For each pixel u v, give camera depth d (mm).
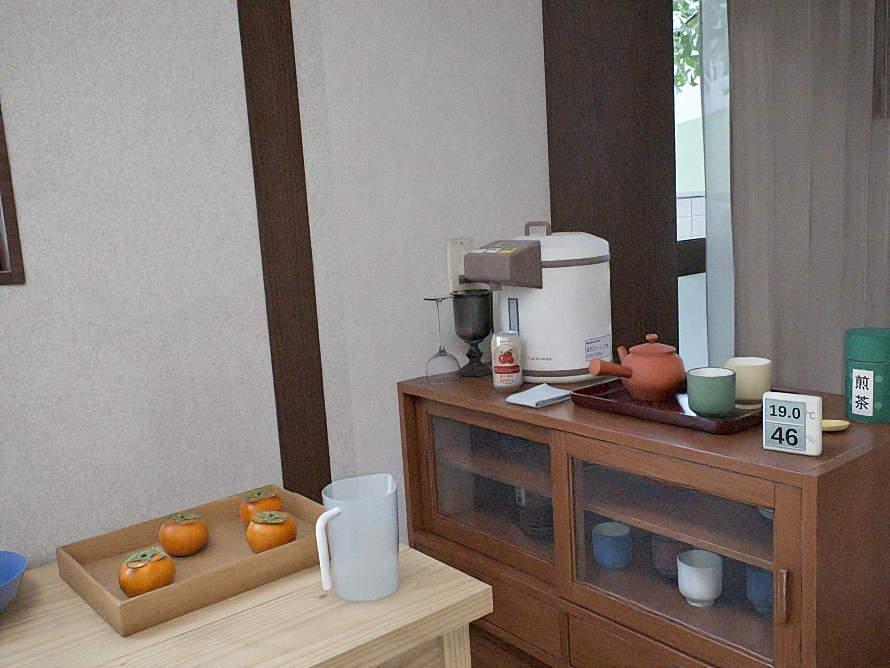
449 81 1697
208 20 1380
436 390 1537
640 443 1176
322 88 1520
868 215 2615
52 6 1234
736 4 2078
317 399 1564
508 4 1776
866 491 1059
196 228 1397
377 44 1584
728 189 2229
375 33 1580
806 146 2268
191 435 1423
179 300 1390
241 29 1411
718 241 2237
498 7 1760
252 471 1499
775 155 2261
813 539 991
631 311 2094
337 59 1534
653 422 1242
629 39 2004
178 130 1365
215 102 1399
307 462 1562
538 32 1836
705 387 1190
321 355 1567
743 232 2157
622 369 1332
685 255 2327
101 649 1025
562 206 1911
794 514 1010
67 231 1273
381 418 1664
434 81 1674
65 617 1114
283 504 1430
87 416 1314
